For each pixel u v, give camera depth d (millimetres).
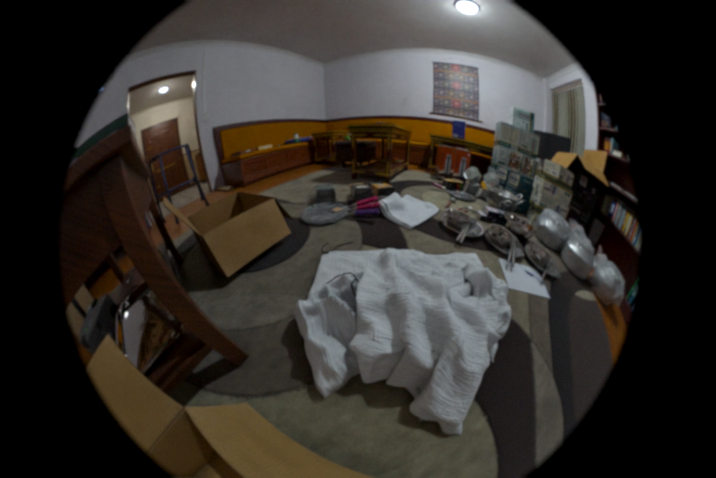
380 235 834
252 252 643
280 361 355
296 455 124
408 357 264
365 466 140
